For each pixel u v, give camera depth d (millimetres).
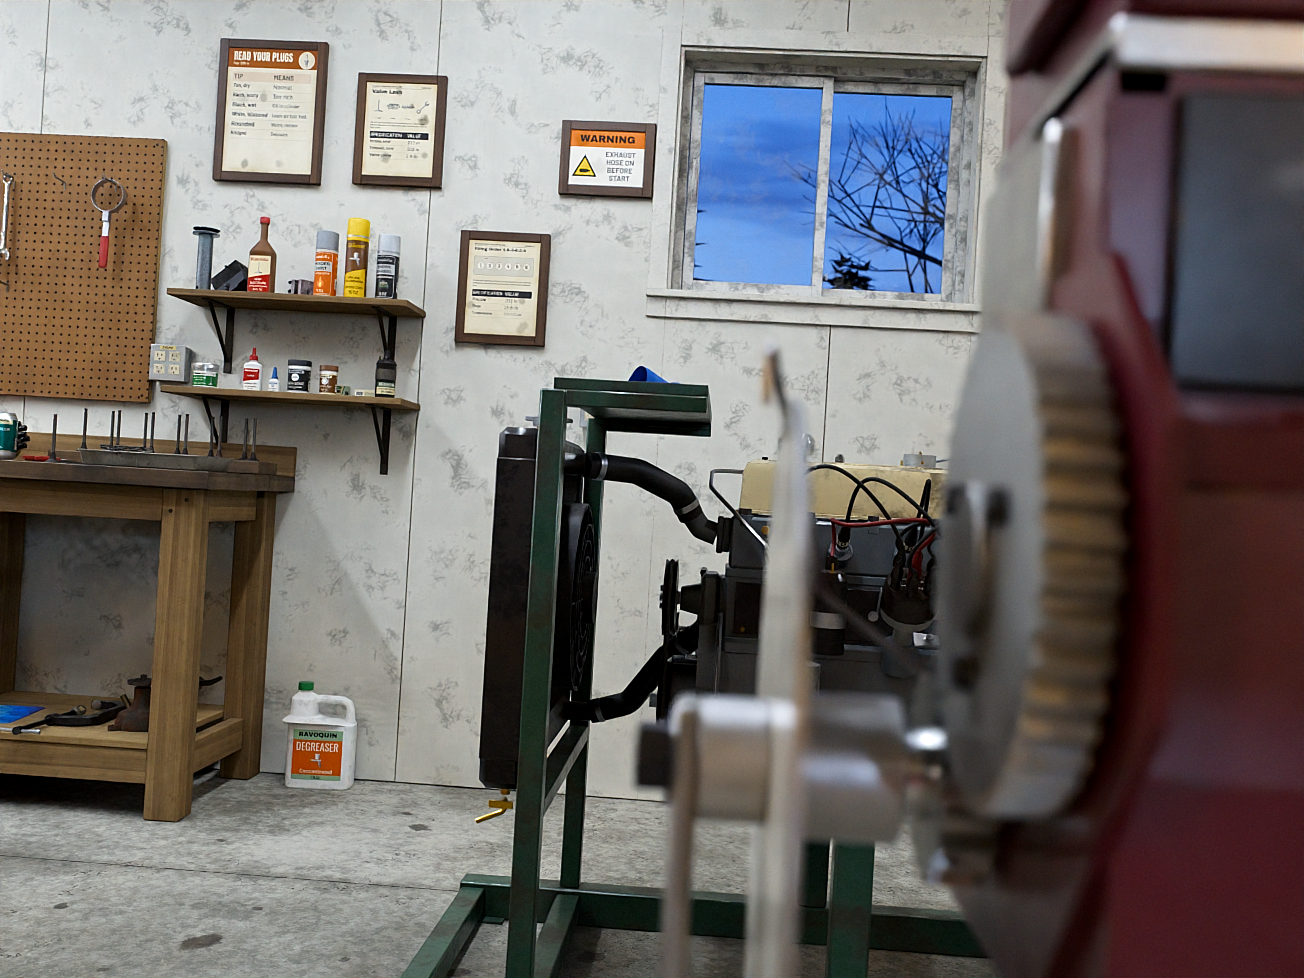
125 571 3691
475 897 2470
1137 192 372
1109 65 375
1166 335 368
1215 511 340
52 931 2328
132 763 3104
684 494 2174
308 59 3655
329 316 3664
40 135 3694
